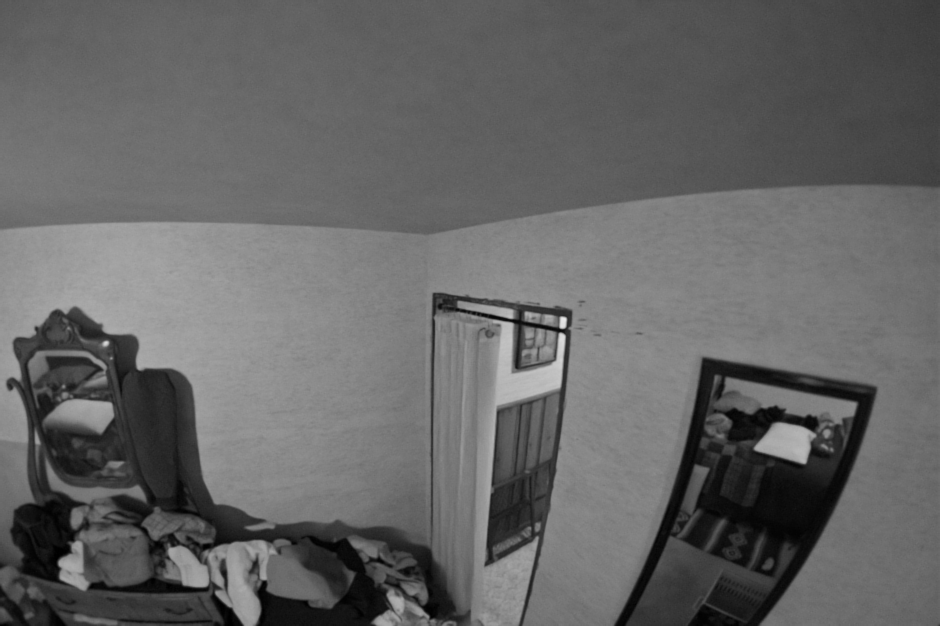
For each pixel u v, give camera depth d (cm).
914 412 17.0
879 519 17.1
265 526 114.6
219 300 104.6
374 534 146.3
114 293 80.1
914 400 17.5
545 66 23.2
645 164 43.4
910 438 16.6
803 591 24.4
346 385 135.6
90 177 34.7
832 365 32.4
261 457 115.1
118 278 80.8
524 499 200.7
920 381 17.0
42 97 11.1
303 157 45.5
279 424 119.6
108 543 51.5
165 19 11.9
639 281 66.5
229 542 104.1
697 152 35.3
